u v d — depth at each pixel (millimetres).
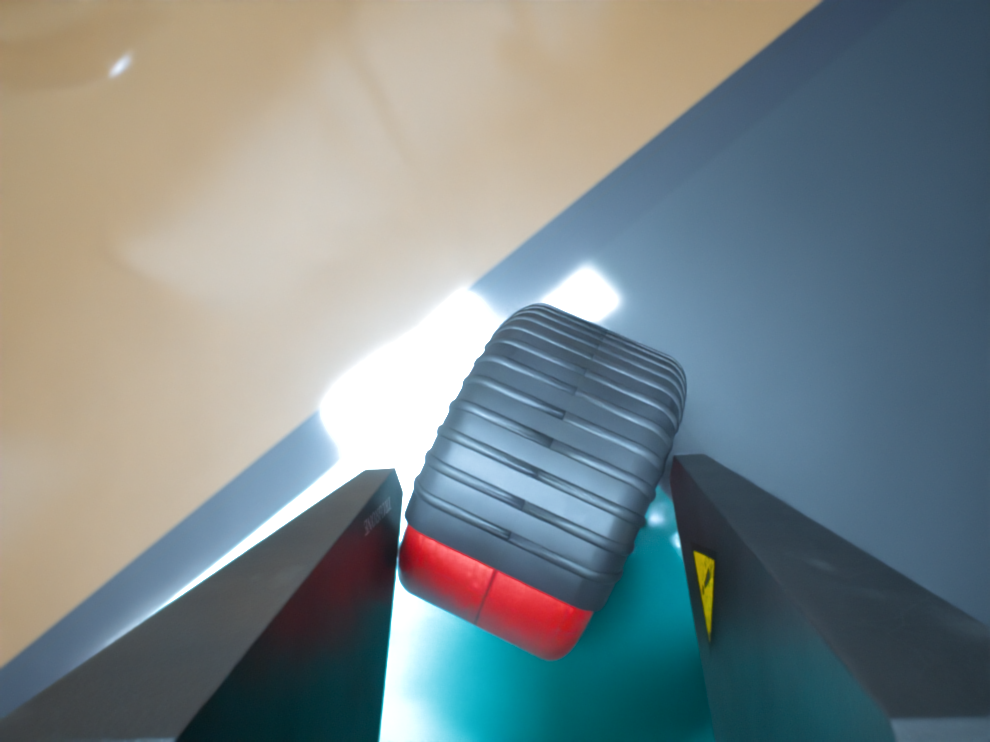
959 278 212
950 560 204
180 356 232
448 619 214
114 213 239
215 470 226
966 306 211
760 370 214
